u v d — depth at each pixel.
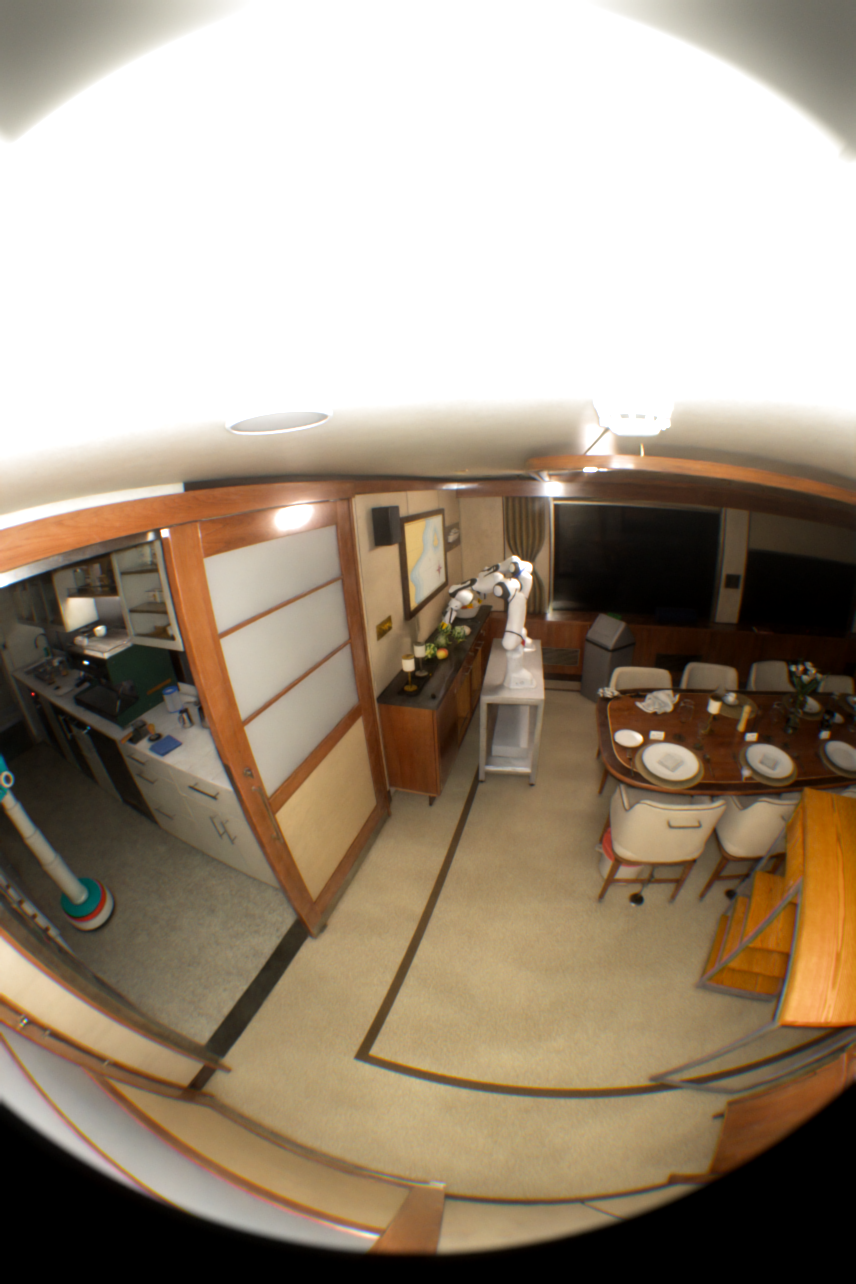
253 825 1.260
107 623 2.509
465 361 0.296
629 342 0.215
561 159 0.051
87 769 2.485
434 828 2.360
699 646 3.429
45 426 0.208
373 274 0.142
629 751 1.778
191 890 1.798
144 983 1.105
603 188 0.061
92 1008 0.452
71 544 0.613
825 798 0.869
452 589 2.696
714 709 1.731
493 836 2.246
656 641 3.586
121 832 2.153
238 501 1.106
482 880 1.931
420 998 1.261
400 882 1.961
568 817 2.307
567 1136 0.432
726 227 0.055
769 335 0.129
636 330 0.191
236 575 1.182
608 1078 0.678
